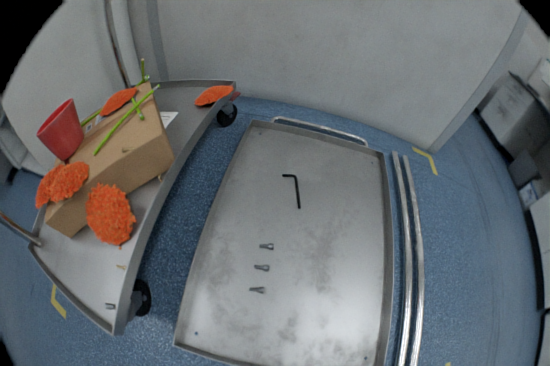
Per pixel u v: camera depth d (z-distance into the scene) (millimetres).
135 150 220
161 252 354
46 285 213
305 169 494
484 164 797
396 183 520
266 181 461
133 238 242
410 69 396
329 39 385
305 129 526
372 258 416
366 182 509
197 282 341
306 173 489
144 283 294
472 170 705
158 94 406
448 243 474
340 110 612
